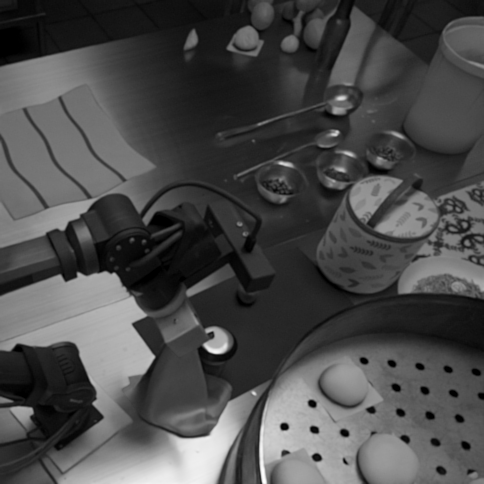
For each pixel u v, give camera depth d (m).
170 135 1.161
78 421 0.748
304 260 0.994
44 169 1.094
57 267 0.481
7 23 2.384
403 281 0.955
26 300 0.932
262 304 0.941
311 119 1.206
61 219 1.029
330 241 0.925
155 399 0.795
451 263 0.973
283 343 0.902
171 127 1.175
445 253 1.018
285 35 1.370
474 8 3.045
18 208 1.037
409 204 0.850
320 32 1.296
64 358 0.687
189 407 0.822
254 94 1.244
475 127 1.098
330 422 0.671
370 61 1.326
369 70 1.307
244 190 1.086
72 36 2.766
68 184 1.075
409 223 0.834
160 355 0.762
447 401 0.692
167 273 0.537
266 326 0.918
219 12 2.929
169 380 0.772
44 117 1.175
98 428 0.808
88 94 1.219
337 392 0.670
